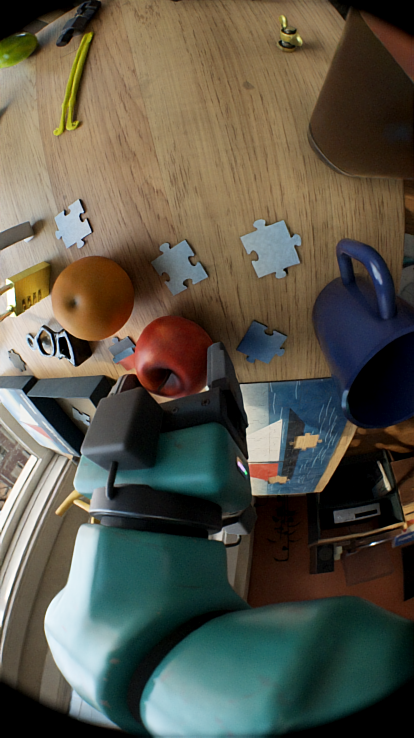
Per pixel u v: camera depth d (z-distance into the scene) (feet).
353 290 0.406
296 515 5.341
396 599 1.860
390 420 0.379
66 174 0.402
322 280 0.519
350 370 0.324
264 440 0.973
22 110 0.202
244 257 0.523
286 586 3.598
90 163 0.387
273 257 0.502
